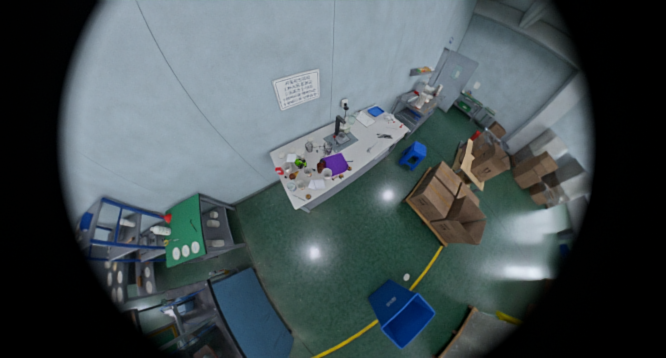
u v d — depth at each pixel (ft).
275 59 2.276
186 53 1.120
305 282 3.219
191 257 1.682
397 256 3.760
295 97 3.309
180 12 0.639
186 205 2.681
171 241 1.736
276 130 3.765
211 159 2.849
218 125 2.438
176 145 1.883
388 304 1.868
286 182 3.489
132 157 1.048
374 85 5.041
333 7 1.940
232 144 3.053
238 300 1.560
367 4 2.144
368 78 4.482
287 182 3.192
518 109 5.098
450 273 2.592
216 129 2.461
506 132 7.140
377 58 3.909
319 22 2.108
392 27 3.081
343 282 3.234
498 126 7.446
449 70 8.655
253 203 5.348
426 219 4.378
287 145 4.387
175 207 2.514
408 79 6.574
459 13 3.993
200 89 1.685
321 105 4.158
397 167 6.788
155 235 1.846
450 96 9.852
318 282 3.242
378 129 4.971
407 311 1.637
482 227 2.339
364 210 5.308
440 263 3.082
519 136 5.347
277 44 2.056
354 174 5.722
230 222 4.549
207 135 2.375
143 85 0.810
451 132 8.952
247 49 1.792
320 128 5.050
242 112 2.665
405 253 3.788
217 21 1.119
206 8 0.861
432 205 3.895
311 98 3.665
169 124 1.546
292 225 4.834
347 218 5.091
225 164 3.312
